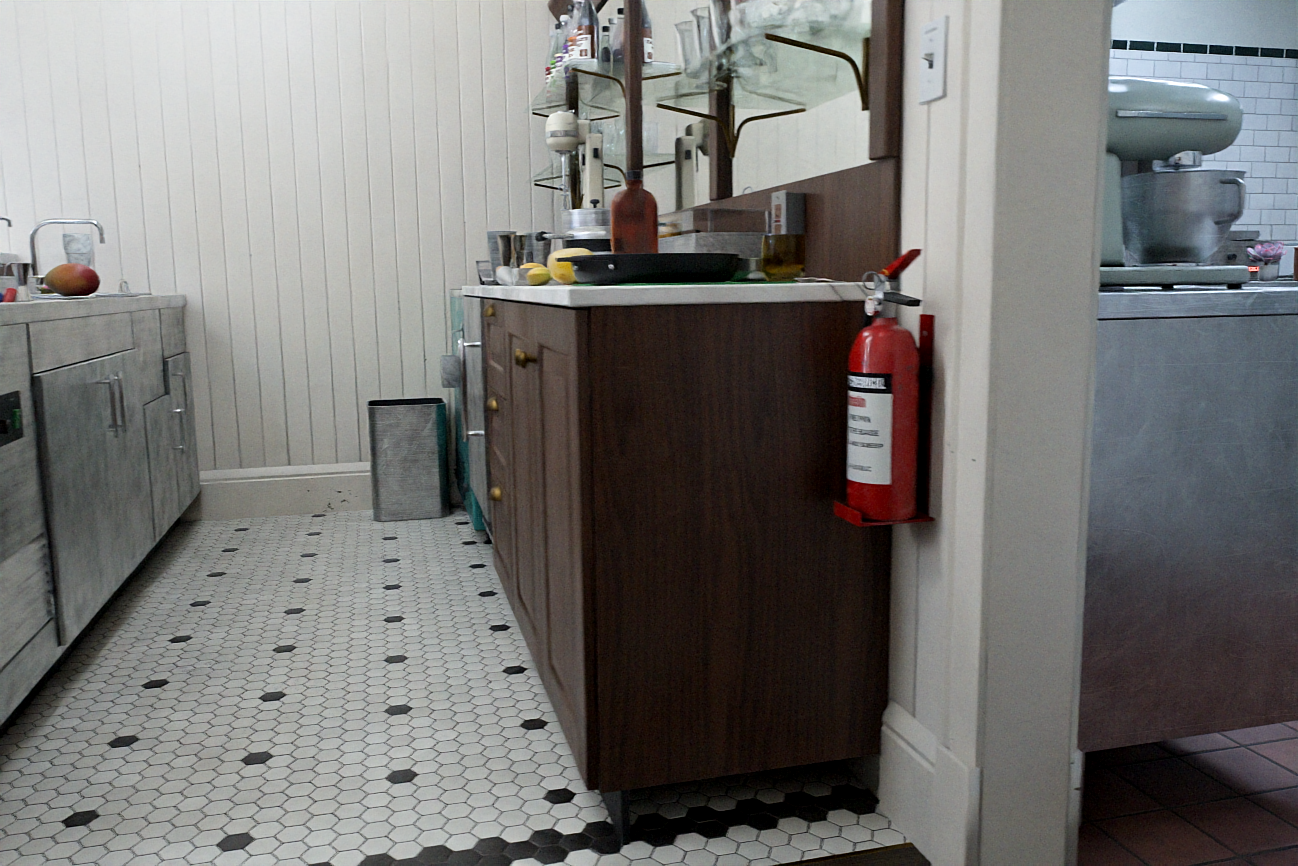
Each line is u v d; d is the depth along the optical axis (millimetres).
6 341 2083
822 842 1702
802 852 1673
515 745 2072
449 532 3856
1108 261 1765
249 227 4015
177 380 3730
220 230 3989
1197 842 1685
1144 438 1608
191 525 4029
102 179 3861
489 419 2909
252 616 2905
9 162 3775
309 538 3793
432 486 4065
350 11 4003
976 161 1422
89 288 2874
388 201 4134
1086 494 1494
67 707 2290
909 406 1553
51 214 3833
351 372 4187
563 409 1710
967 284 1458
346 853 1686
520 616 2428
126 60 3828
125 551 2877
